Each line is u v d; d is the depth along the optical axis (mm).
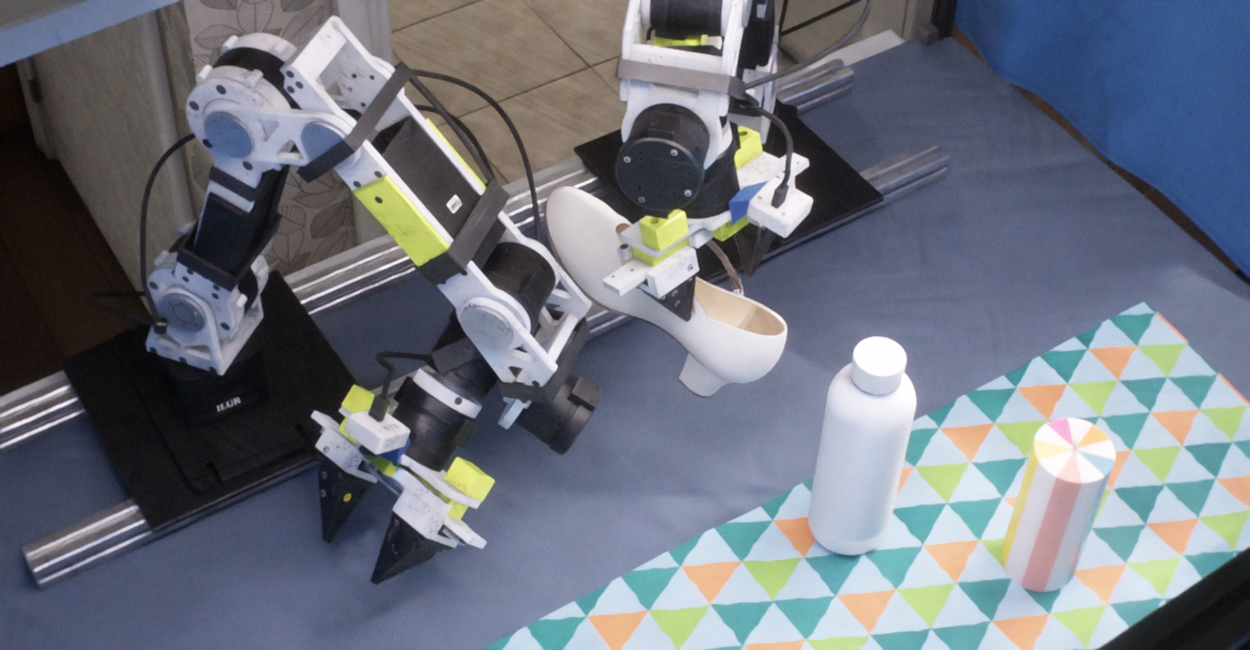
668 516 1538
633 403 1628
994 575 1499
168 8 1990
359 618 1456
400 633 1447
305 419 1544
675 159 1220
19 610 1448
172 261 1428
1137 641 438
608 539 1520
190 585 1473
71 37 598
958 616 1469
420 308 1706
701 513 1541
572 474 1569
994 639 1453
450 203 1292
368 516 1530
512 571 1494
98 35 2418
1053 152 1890
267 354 1597
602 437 1599
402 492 1392
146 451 1527
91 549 1465
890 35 2031
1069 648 1441
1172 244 1794
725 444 1596
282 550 1502
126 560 1489
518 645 1441
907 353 1679
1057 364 1672
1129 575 1497
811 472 1576
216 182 1324
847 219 1799
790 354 1675
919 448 1596
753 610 1470
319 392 1580
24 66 3021
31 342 2875
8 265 3000
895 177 1808
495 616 1461
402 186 1258
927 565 1505
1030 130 1914
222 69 1261
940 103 1942
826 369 1662
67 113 2896
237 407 1541
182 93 2085
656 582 1488
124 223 2796
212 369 1487
